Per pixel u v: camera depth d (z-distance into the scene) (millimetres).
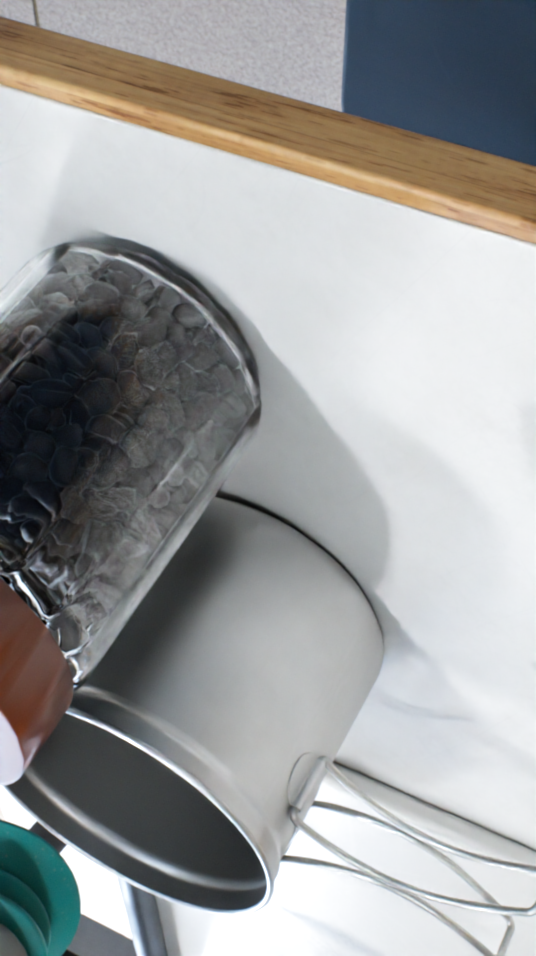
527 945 625
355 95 720
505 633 484
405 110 712
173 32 1349
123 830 535
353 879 664
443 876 615
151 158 401
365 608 500
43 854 220
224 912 500
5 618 354
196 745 440
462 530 455
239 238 407
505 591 467
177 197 407
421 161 372
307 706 472
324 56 1284
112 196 420
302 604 480
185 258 425
